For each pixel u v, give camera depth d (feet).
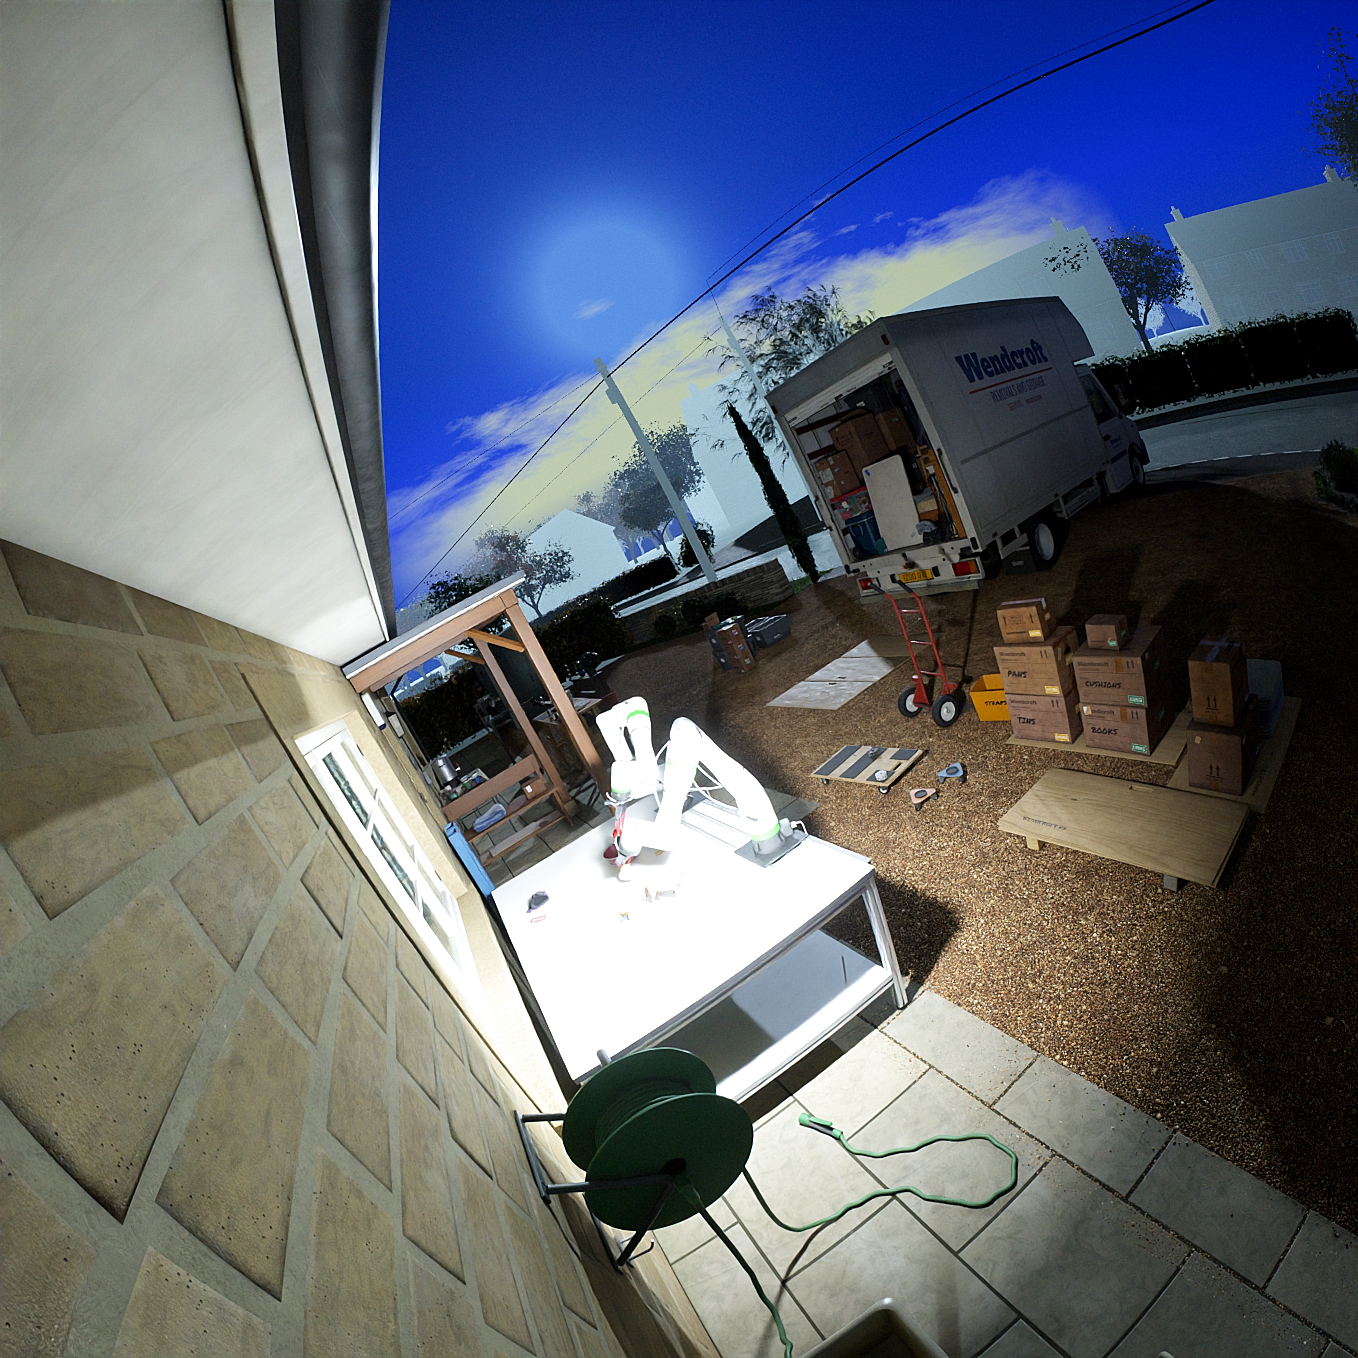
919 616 21.553
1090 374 18.342
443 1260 1.674
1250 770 5.710
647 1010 6.432
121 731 1.765
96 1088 0.870
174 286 0.947
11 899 0.918
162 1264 0.734
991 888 8.047
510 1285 1.967
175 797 1.954
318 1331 0.946
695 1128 3.560
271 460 2.149
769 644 29.244
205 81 0.448
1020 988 6.261
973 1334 3.188
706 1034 7.833
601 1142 3.821
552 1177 3.780
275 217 0.871
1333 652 5.453
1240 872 4.912
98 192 0.554
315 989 2.237
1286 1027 3.048
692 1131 3.558
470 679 51.632
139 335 1.027
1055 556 18.242
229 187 0.752
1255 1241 1.796
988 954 7.068
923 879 9.196
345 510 3.188
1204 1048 3.788
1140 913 5.788
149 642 2.391
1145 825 6.516
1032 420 16.730
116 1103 0.897
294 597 4.583
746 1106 7.205
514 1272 2.108
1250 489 12.993
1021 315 16.101
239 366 1.421
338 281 1.533
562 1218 3.298
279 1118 1.426
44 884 1.043
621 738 10.760
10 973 0.822
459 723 52.043
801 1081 7.096
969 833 9.450
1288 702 5.889
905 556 19.890
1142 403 30.674
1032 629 9.426
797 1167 5.975
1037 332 16.443
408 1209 1.732
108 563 2.031
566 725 14.041
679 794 7.866
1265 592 8.427
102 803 1.444
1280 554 8.848
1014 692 10.421
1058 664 9.093
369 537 5.028
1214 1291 1.792
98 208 0.591
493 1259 2.020
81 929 1.104
